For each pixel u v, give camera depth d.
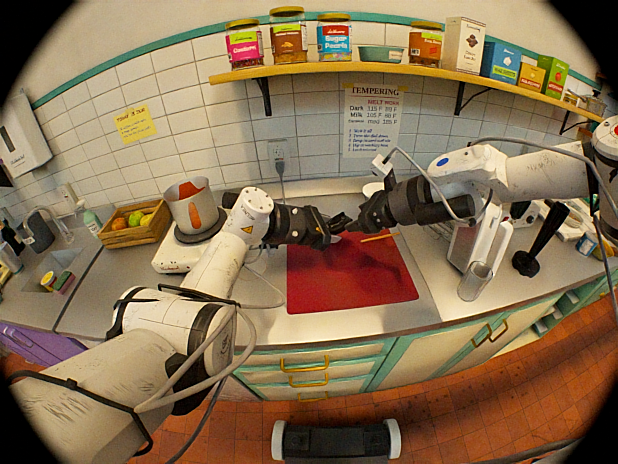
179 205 0.591
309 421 1.034
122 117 0.655
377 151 0.855
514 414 0.867
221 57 0.591
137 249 0.762
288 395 0.927
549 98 0.480
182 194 0.696
